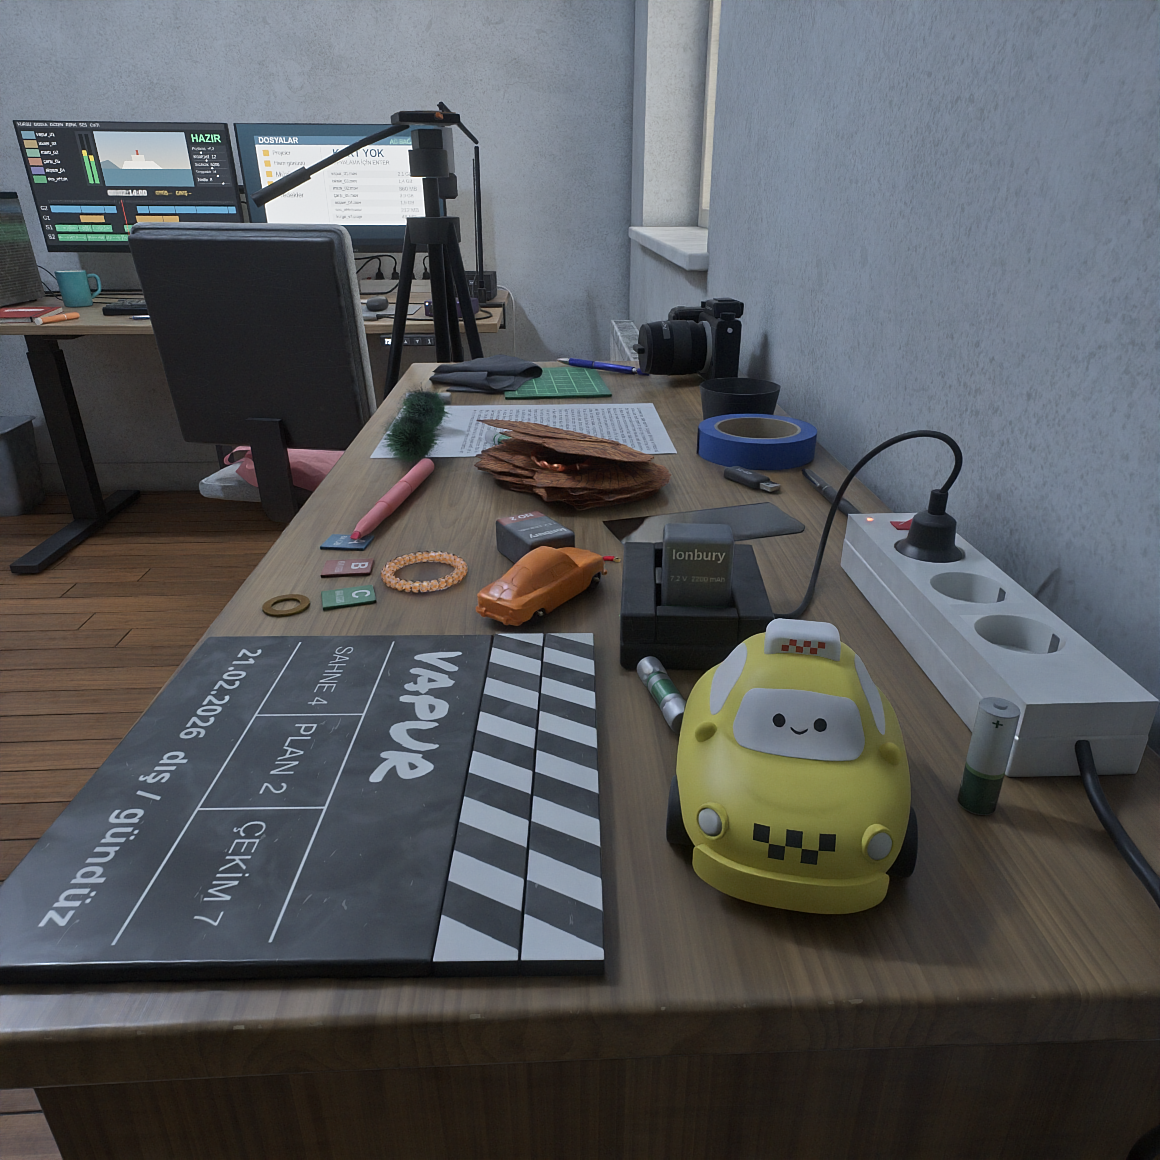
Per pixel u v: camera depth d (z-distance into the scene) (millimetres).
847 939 287
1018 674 371
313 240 1484
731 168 1289
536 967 271
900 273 680
